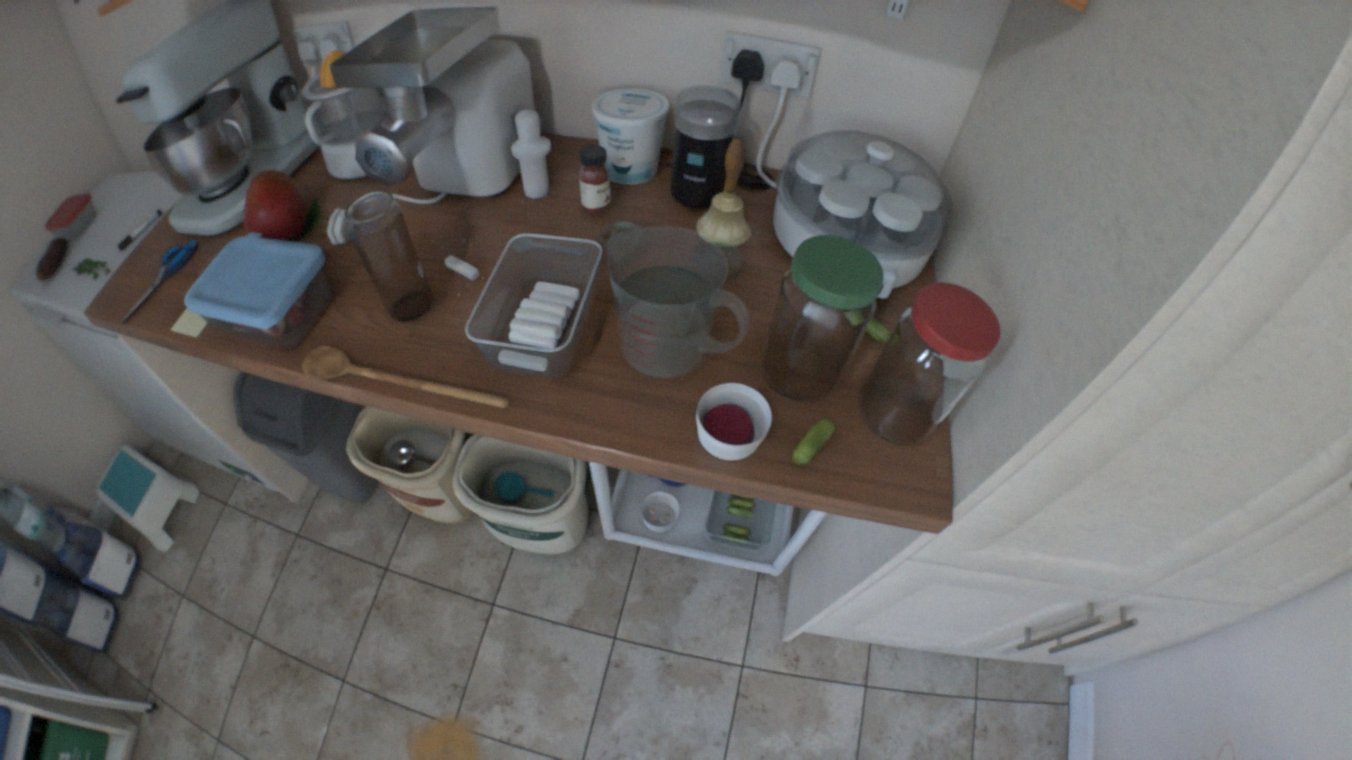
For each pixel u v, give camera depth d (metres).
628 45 0.772
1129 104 0.335
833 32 0.693
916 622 1.021
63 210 0.832
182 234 0.761
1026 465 0.485
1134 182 0.333
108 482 1.194
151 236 0.760
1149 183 0.314
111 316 0.648
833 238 0.544
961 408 0.623
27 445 0.913
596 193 0.768
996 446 0.517
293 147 0.845
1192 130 0.260
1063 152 0.447
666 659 1.304
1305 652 0.572
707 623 1.361
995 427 0.527
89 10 0.630
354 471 1.348
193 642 1.149
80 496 1.145
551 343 0.647
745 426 0.600
